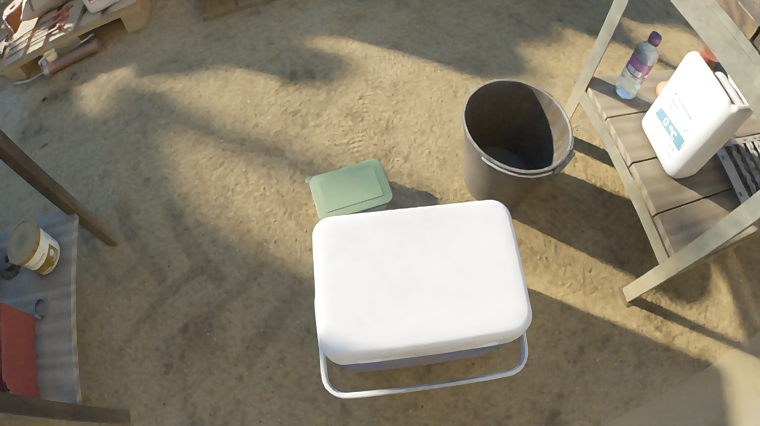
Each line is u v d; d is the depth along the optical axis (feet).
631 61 2.906
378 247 2.459
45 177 2.611
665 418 2.958
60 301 2.720
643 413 2.998
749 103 1.742
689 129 2.522
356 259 2.432
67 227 2.977
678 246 2.695
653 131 2.957
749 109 2.070
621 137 3.076
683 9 2.014
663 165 2.924
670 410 2.982
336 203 3.586
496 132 3.852
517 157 3.976
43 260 2.675
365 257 2.436
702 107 2.323
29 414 1.837
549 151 3.489
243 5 4.943
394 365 2.948
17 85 4.767
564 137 3.214
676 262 2.637
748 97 1.736
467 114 3.362
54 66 4.657
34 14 4.583
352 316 2.303
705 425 2.884
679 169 2.787
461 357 3.056
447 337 2.249
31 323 2.596
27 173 2.404
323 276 2.395
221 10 4.887
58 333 2.616
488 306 2.311
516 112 3.597
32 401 1.909
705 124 2.343
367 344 2.241
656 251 2.863
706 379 3.059
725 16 1.622
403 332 2.265
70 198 2.953
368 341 2.248
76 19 4.586
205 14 4.847
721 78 2.206
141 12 4.779
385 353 2.258
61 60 4.660
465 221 2.516
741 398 2.938
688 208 2.819
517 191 3.363
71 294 2.748
